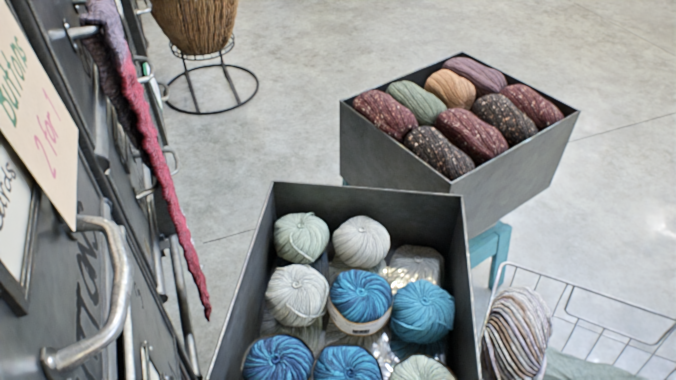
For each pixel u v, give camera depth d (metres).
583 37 2.373
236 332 0.692
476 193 0.913
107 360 0.330
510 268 1.335
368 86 2.057
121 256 0.297
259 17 2.596
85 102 0.527
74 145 0.353
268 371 0.624
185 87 2.069
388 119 0.942
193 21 1.686
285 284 0.719
